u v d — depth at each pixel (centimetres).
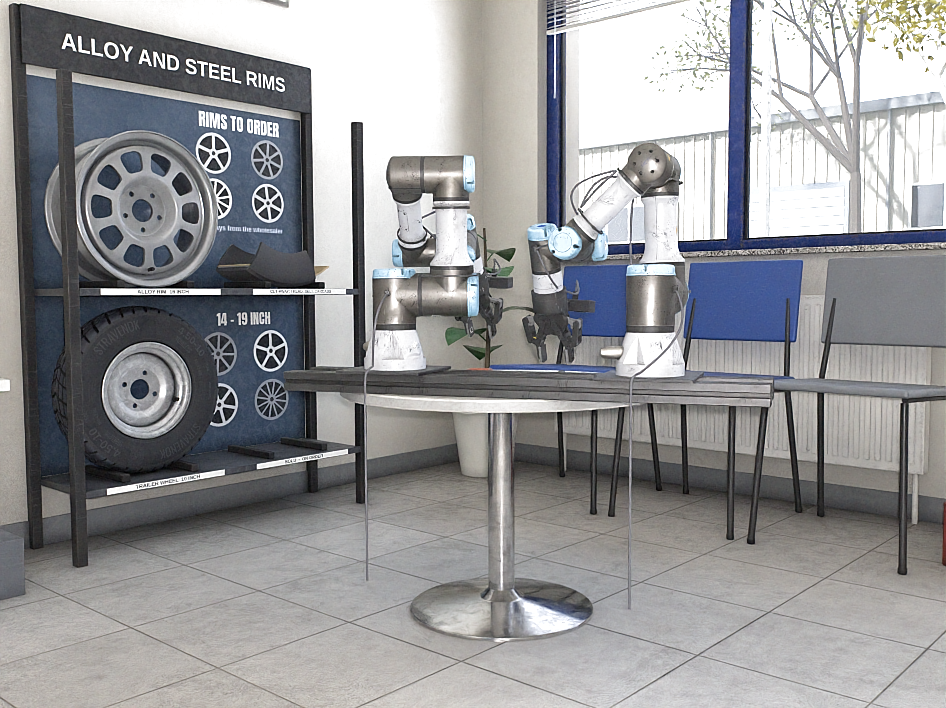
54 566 248.5
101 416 259.1
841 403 300.2
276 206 326.0
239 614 210.3
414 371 185.2
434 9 380.4
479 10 400.8
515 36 390.9
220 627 202.1
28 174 259.4
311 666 180.7
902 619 205.0
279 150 326.0
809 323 305.4
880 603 215.7
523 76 389.2
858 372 295.7
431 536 277.4
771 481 325.4
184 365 278.4
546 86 389.2
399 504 320.0
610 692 168.2
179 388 280.1
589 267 353.5
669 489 342.4
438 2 381.9
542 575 238.4
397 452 375.1
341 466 352.2
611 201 176.7
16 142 257.7
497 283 222.3
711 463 341.3
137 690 170.0
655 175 172.6
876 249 296.3
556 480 360.0
